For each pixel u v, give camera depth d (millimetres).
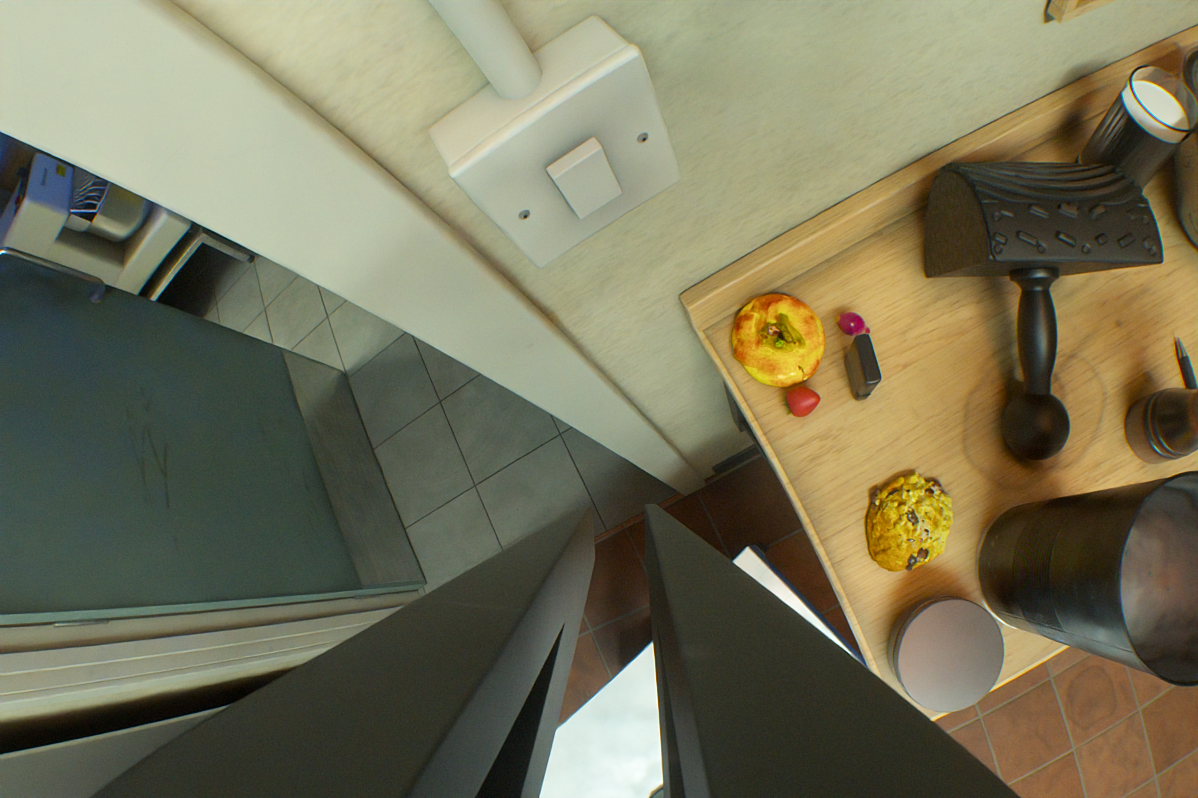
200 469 1099
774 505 1251
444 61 170
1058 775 880
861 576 383
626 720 604
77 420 862
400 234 231
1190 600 175
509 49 154
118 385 986
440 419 1675
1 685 587
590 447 1462
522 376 413
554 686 63
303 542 1281
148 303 1162
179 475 1039
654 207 303
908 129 291
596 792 612
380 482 1715
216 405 1233
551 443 1512
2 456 696
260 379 1434
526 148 186
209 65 123
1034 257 226
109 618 806
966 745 1000
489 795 53
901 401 374
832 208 360
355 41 149
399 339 1769
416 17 149
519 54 158
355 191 198
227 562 1049
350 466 1615
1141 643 200
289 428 1448
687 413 740
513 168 194
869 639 376
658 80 211
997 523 324
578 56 167
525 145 185
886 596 373
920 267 366
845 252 395
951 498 354
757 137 268
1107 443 293
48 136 113
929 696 321
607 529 1430
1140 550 227
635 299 401
